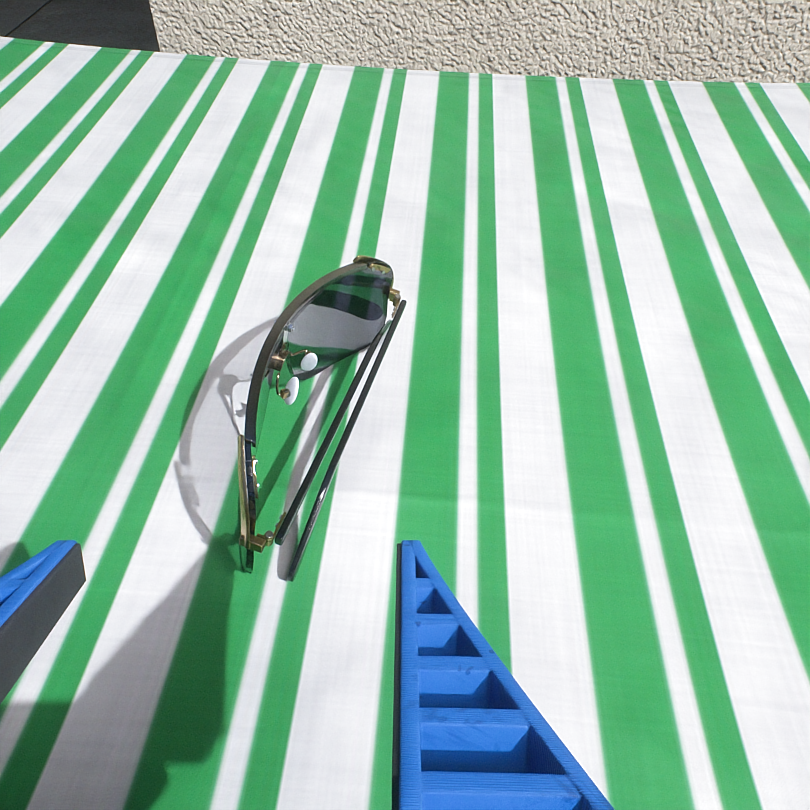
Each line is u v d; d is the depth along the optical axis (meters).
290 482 0.291
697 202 0.452
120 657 0.239
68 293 0.374
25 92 0.536
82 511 0.279
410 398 0.326
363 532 0.275
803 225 0.434
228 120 0.518
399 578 0.142
